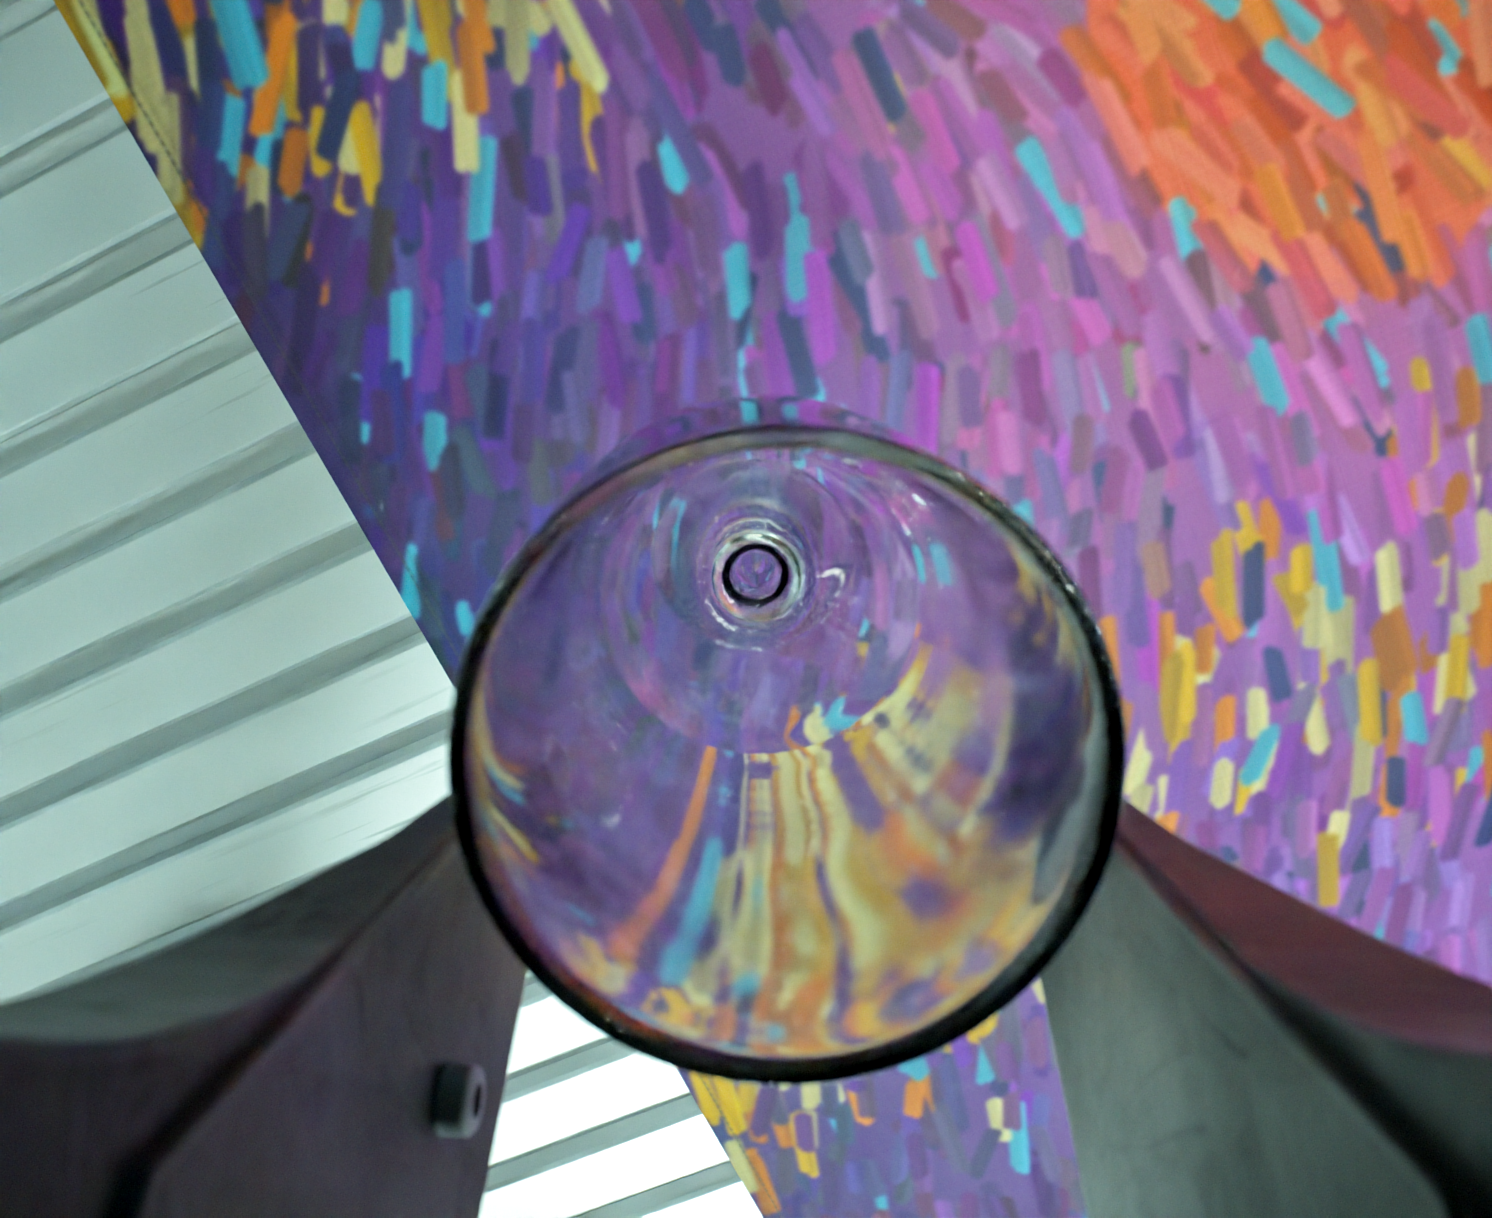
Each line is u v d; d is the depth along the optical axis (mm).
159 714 425
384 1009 97
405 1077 103
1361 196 363
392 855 110
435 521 400
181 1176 67
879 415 386
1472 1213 60
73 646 417
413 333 381
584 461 393
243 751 429
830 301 375
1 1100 53
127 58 357
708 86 357
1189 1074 95
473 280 375
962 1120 472
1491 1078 58
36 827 440
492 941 128
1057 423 386
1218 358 379
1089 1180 125
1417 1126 65
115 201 371
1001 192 364
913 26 351
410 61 356
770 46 353
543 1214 492
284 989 81
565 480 395
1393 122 356
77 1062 59
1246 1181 85
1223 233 367
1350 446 386
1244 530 396
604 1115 475
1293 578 400
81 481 399
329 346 383
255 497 399
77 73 360
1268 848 432
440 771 430
